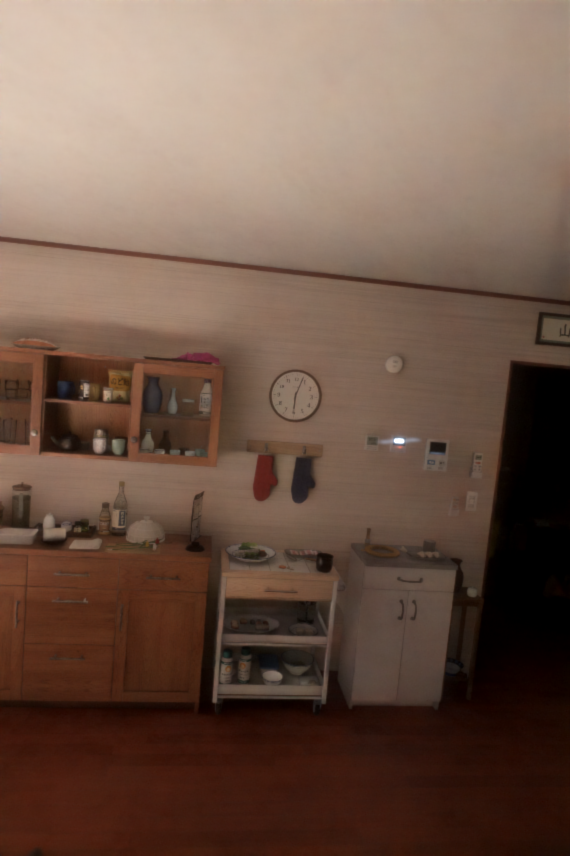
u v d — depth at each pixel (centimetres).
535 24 93.8
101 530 317.7
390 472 346.7
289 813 243.1
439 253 256.5
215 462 304.1
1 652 290.0
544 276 285.0
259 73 116.7
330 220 219.1
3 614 288.1
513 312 345.4
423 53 104.7
